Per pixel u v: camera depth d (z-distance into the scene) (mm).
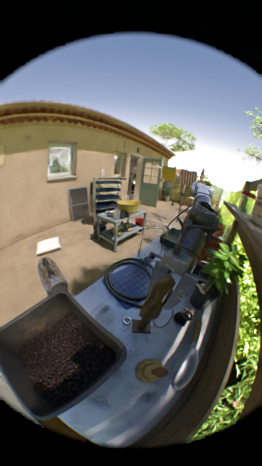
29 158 1409
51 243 1821
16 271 1230
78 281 1398
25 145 1166
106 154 2973
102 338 230
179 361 215
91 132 2208
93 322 219
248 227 149
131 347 263
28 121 853
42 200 2123
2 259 1311
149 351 254
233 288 362
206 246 615
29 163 1469
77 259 1759
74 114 1463
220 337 239
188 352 229
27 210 1887
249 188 470
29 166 1504
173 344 272
